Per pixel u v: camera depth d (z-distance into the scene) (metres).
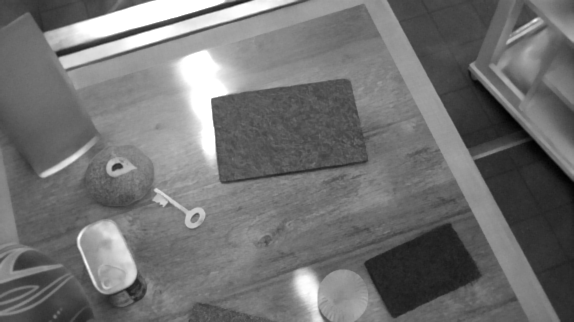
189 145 1.078
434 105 1.105
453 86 2.177
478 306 0.958
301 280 0.978
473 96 2.159
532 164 2.050
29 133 0.961
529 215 1.977
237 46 1.161
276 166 1.052
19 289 0.741
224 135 1.078
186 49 1.161
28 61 0.889
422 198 1.032
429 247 0.982
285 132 1.078
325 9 1.195
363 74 1.133
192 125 1.094
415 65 1.140
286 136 1.075
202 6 1.181
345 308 0.924
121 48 1.156
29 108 0.929
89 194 1.042
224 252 0.998
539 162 2.053
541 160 2.056
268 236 1.008
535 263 1.913
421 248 0.979
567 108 1.995
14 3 2.351
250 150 1.065
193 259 0.994
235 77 1.133
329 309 0.925
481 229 1.008
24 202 1.038
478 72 2.077
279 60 1.147
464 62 2.217
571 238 1.944
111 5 2.341
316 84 1.118
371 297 0.965
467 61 2.218
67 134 1.028
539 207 1.988
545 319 0.949
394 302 0.946
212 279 0.980
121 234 0.924
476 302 0.960
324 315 0.941
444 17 2.299
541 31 2.119
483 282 0.973
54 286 0.776
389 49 1.155
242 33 1.174
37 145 0.996
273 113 1.094
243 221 1.019
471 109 2.138
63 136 1.023
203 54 1.155
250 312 0.958
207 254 0.997
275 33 1.172
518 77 2.045
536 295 0.964
